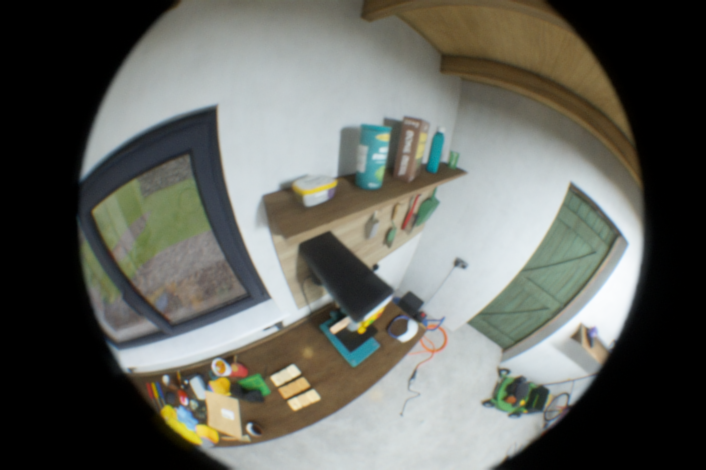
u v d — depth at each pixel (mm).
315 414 379
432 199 1158
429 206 1111
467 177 1100
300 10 168
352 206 404
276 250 512
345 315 736
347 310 411
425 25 324
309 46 264
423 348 1406
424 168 836
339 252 555
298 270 632
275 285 601
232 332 524
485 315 1368
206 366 377
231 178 328
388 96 525
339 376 597
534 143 607
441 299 1607
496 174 912
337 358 689
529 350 707
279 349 664
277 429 235
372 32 321
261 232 462
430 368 1184
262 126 323
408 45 424
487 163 941
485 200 1036
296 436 425
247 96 255
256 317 640
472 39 297
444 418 610
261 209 430
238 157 318
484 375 945
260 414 283
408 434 517
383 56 406
